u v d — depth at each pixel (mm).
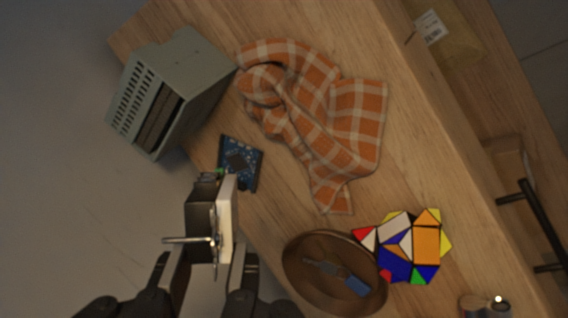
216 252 222
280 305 195
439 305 590
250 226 668
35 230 487
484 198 497
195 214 228
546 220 555
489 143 1067
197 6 524
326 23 470
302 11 474
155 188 613
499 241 509
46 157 520
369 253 567
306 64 494
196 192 246
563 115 1174
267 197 625
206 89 490
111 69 622
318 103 513
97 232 535
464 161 488
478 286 550
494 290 543
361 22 454
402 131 493
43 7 577
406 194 530
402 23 538
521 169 1005
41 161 514
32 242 481
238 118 579
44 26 569
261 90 492
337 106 493
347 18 458
